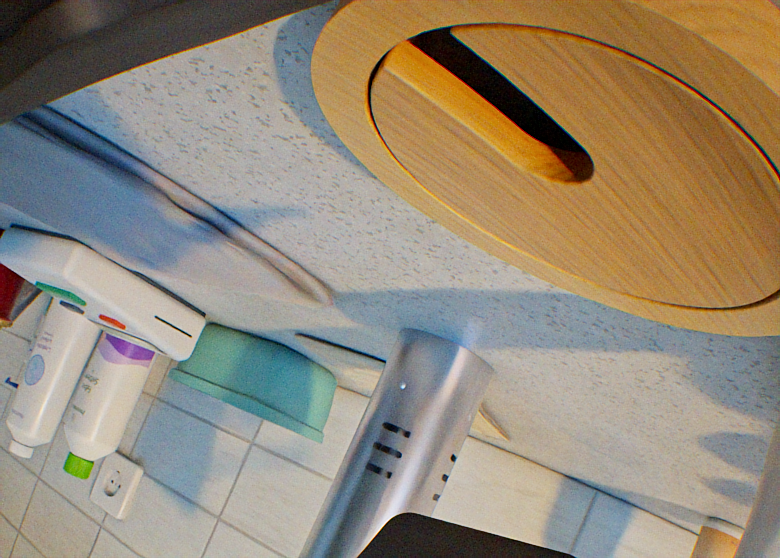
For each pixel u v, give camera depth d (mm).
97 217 343
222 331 656
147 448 931
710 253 89
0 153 262
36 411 859
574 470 535
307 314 423
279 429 799
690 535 506
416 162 116
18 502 1109
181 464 885
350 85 96
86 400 787
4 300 587
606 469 450
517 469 619
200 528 845
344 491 340
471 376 325
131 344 773
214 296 506
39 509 1065
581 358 242
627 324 184
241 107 158
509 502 618
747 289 91
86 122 209
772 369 147
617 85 63
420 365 326
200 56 135
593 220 103
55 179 286
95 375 786
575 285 136
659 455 322
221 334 656
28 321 1213
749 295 93
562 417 364
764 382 158
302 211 228
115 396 783
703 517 417
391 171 125
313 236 253
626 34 53
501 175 105
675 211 84
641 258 106
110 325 600
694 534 504
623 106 67
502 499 623
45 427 872
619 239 104
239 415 841
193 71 145
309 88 134
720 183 69
